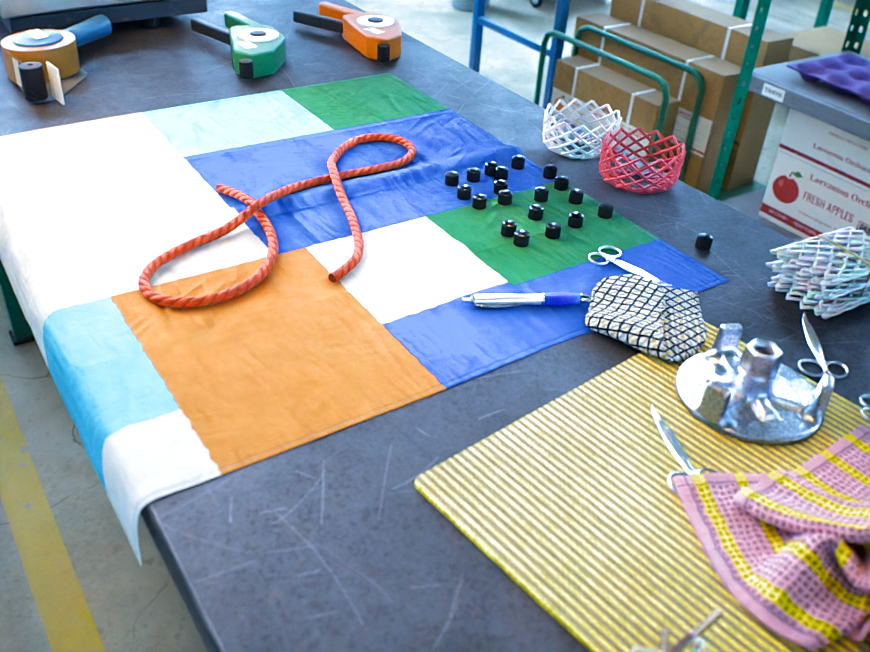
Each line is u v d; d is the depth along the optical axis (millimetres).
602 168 1194
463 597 598
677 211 1097
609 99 2928
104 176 1091
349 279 925
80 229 981
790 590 588
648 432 742
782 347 863
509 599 598
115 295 877
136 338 820
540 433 733
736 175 2980
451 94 1400
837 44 3762
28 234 965
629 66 2763
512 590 605
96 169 1108
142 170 1111
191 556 615
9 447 1873
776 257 1012
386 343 833
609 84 2909
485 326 865
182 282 903
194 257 945
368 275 933
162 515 644
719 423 744
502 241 1010
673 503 675
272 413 742
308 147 1200
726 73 2709
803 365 840
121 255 940
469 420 748
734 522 658
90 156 1138
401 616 583
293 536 634
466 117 1323
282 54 1461
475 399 772
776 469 695
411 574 611
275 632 568
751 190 3009
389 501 666
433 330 855
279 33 1482
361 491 673
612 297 911
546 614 590
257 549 623
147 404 743
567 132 1177
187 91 1348
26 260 925
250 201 1023
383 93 1386
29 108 1262
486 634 575
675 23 2985
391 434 728
